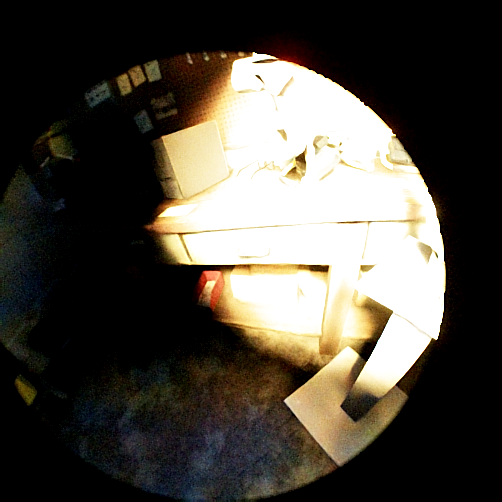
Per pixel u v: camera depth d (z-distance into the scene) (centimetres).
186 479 78.9
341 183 60.0
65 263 172.3
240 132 101.9
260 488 69.4
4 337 124.0
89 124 124.1
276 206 58.9
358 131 83.2
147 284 130.7
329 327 89.7
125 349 150.0
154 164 86.2
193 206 78.9
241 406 99.5
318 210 52.3
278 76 28.9
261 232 65.7
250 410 96.8
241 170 104.8
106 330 172.3
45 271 156.3
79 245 184.1
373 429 71.6
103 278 209.9
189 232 76.0
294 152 84.4
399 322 38.6
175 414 104.6
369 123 76.6
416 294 30.2
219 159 90.3
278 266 134.8
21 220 135.9
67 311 174.6
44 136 99.3
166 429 99.4
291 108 35.4
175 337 146.1
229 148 108.8
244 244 71.4
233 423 94.2
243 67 32.6
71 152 120.8
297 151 89.0
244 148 108.5
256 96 87.5
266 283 106.9
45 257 155.9
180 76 89.5
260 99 87.9
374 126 76.4
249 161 112.6
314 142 59.7
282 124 38.7
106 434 103.2
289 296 104.2
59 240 166.3
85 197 134.4
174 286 145.4
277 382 103.7
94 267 199.9
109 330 171.3
